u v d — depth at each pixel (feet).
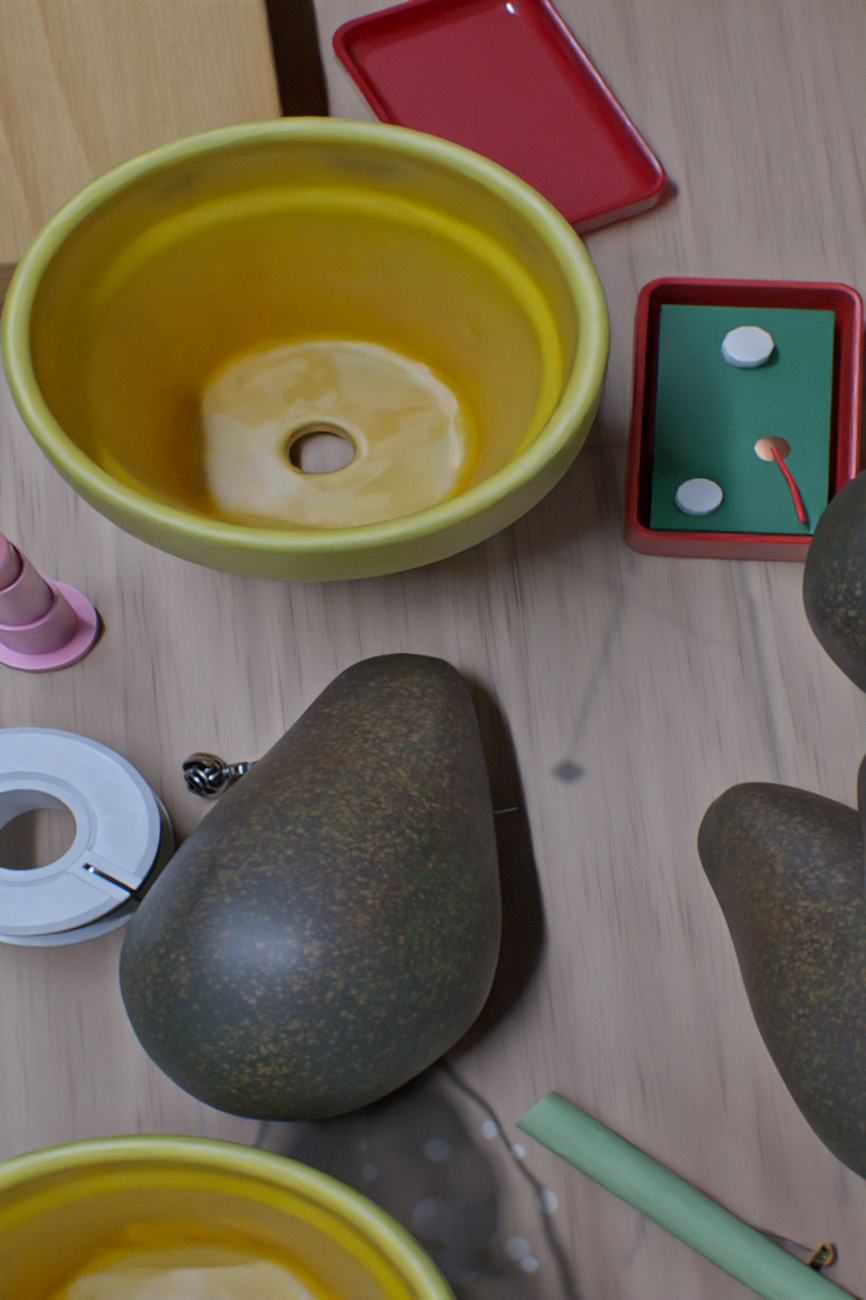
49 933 1.868
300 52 2.132
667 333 2.031
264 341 2.033
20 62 1.998
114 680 2.010
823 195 2.099
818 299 2.037
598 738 1.995
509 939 1.959
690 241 2.090
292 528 1.996
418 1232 1.907
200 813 1.985
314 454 2.051
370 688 1.905
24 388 1.733
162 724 2.002
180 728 2.001
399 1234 1.600
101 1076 1.938
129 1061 1.941
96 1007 1.950
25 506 2.044
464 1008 1.819
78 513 2.042
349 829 1.807
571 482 2.044
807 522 1.993
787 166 2.105
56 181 1.975
